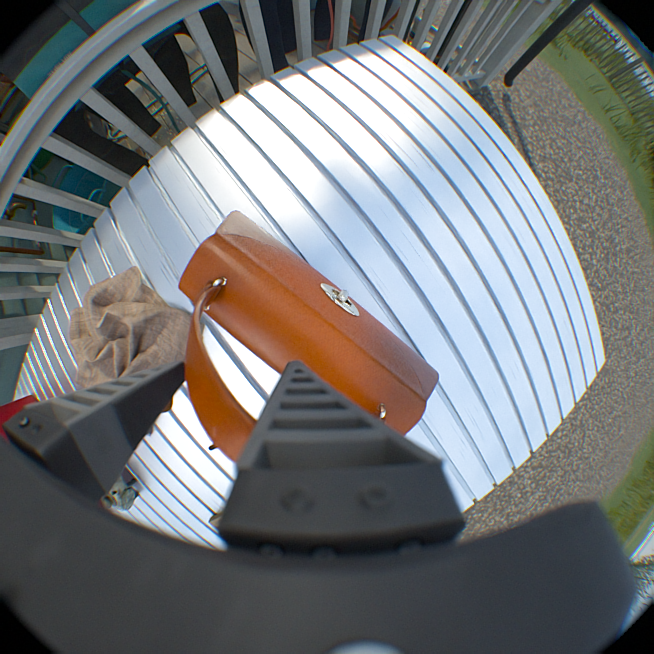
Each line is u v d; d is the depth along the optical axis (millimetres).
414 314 343
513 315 346
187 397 352
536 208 327
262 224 327
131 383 75
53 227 744
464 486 393
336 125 311
